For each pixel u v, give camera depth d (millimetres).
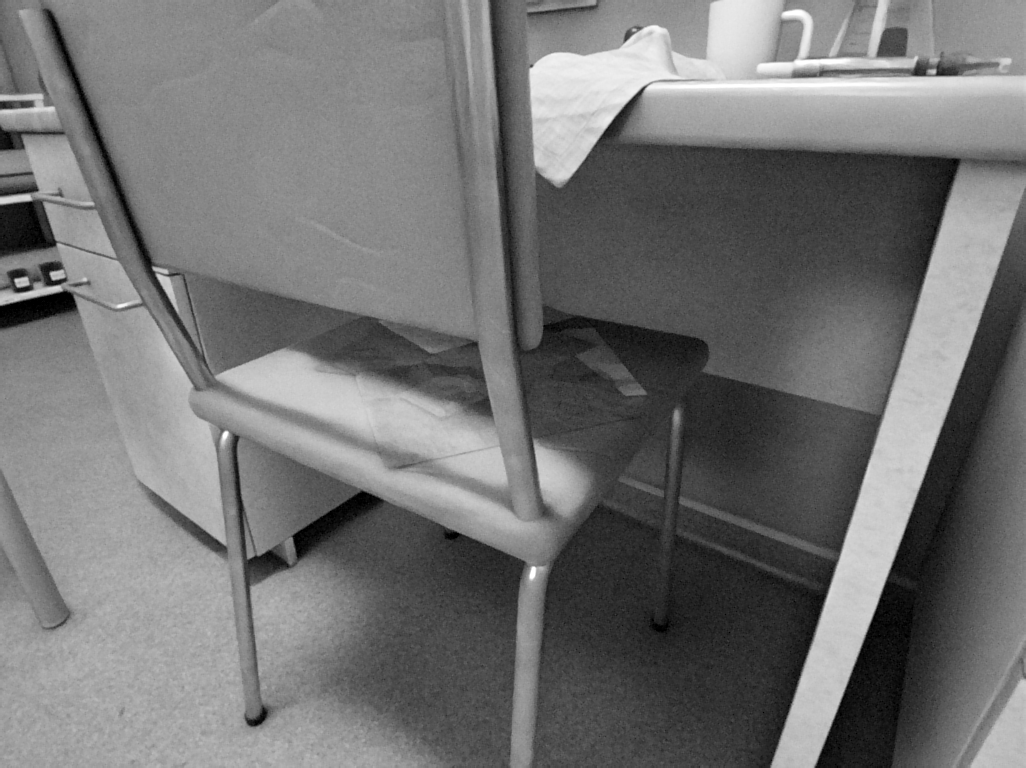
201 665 835
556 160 310
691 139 284
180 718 761
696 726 745
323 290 391
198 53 345
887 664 820
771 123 261
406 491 442
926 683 561
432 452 462
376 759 712
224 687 803
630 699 781
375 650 858
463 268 315
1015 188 233
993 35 602
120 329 906
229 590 967
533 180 281
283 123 335
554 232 941
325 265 377
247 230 405
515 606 931
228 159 378
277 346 886
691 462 1016
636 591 956
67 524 1123
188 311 764
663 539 804
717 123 274
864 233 685
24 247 2305
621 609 922
